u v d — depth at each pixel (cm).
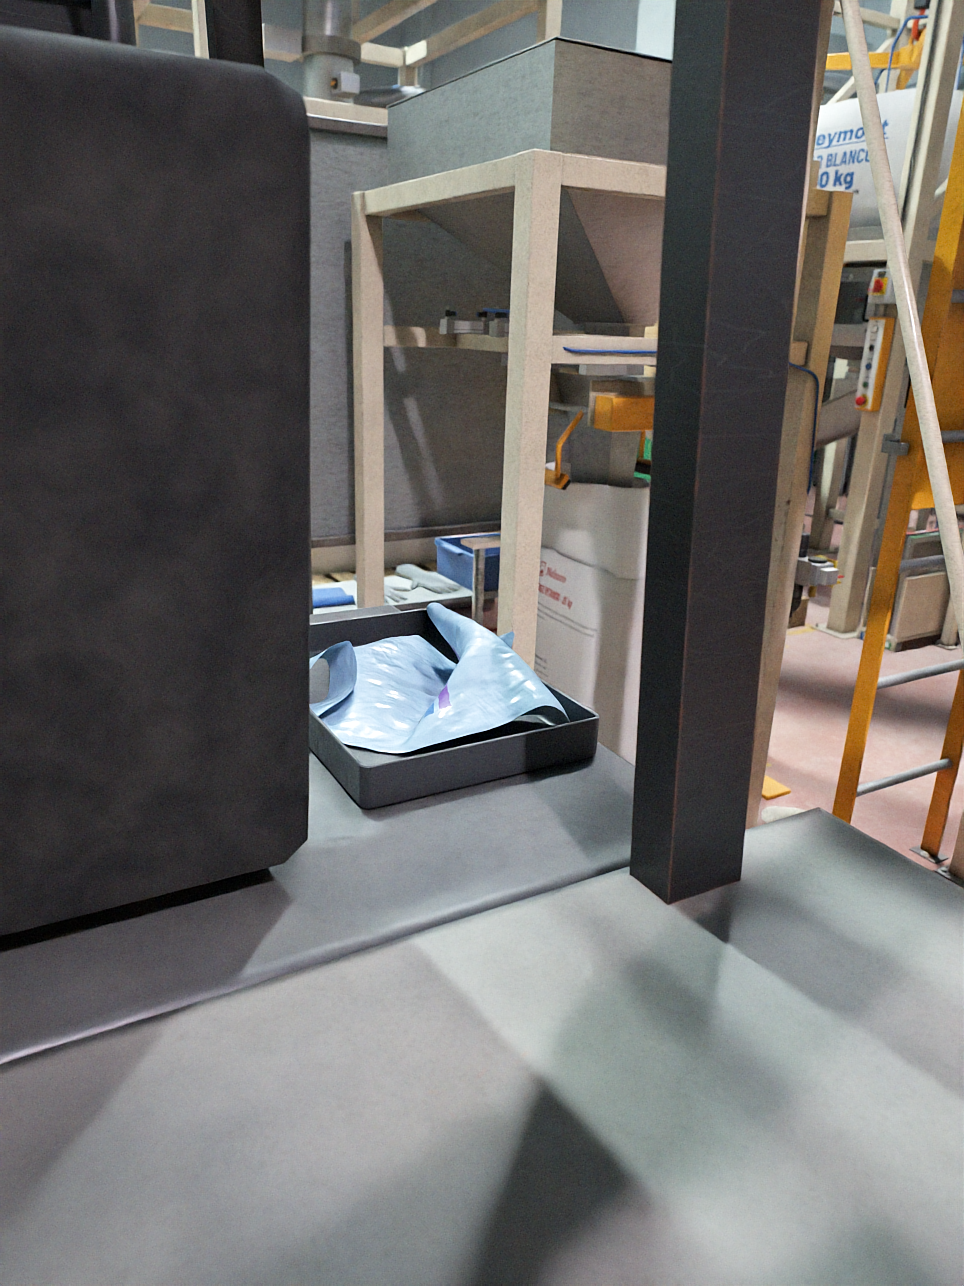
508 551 181.9
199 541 56.0
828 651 409.5
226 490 55.5
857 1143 46.9
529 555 181.5
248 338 52.6
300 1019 53.9
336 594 284.9
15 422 48.6
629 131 170.3
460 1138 46.4
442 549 308.9
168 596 56.4
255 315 52.3
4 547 50.8
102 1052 51.0
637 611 228.5
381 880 72.5
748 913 65.0
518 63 168.4
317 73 387.4
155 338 50.2
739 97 51.0
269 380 54.1
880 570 206.8
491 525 283.1
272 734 64.0
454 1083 49.7
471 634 98.7
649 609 62.5
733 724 64.0
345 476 258.8
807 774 296.2
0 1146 45.1
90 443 50.8
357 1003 55.3
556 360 172.0
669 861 64.6
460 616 103.1
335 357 247.0
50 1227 41.3
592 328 227.7
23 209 45.0
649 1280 39.9
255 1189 43.4
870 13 483.7
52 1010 58.1
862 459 408.9
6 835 57.5
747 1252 41.2
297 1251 40.6
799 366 200.3
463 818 81.9
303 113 50.2
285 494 57.6
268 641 60.9
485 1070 50.7
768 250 54.8
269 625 60.5
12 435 48.7
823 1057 52.4
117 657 56.4
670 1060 51.8
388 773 82.1
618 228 185.9
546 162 157.8
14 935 64.8
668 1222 42.5
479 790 86.8
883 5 758.0
